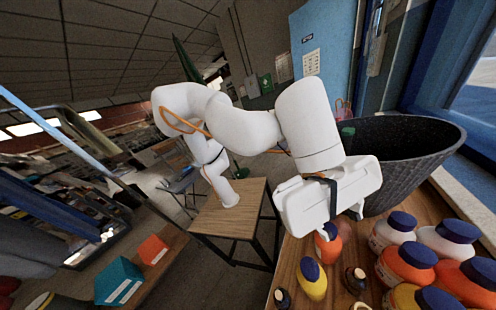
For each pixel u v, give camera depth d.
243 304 0.838
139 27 2.473
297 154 0.183
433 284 0.209
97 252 1.712
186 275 1.121
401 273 0.209
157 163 5.828
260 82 3.451
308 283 0.225
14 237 0.633
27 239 0.670
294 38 2.178
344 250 0.335
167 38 3.065
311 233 0.398
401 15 0.612
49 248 0.708
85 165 8.114
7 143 6.865
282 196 0.184
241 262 0.942
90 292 1.299
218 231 0.617
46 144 7.819
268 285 0.877
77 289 1.385
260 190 0.772
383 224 0.263
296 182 0.186
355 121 0.420
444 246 0.212
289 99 0.156
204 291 0.973
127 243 1.757
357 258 0.313
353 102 2.221
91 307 0.883
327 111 0.154
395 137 0.362
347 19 1.807
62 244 0.807
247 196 0.765
